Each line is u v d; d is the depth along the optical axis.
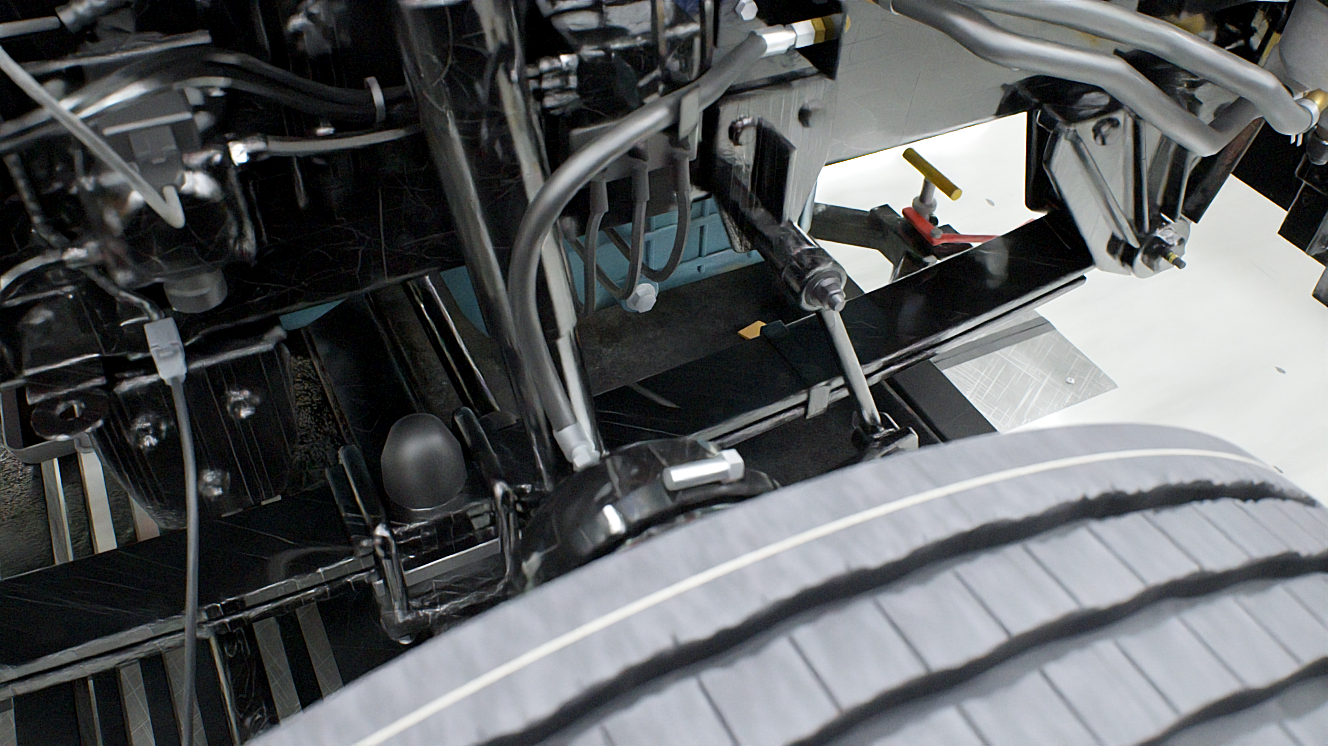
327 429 1.456
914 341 1.229
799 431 1.478
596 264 0.977
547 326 0.799
